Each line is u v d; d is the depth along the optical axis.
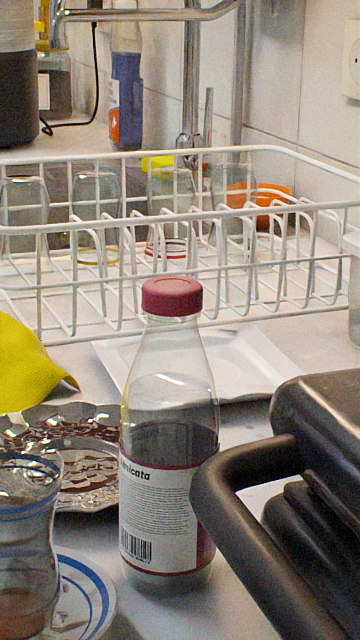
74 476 0.657
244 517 0.446
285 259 0.941
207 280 1.072
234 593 0.553
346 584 0.487
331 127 1.186
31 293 1.020
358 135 1.133
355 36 1.099
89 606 0.518
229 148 1.119
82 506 0.593
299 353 0.883
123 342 0.862
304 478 0.531
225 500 0.459
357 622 0.469
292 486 0.554
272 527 0.551
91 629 0.497
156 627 0.524
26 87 1.705
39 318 0.822
